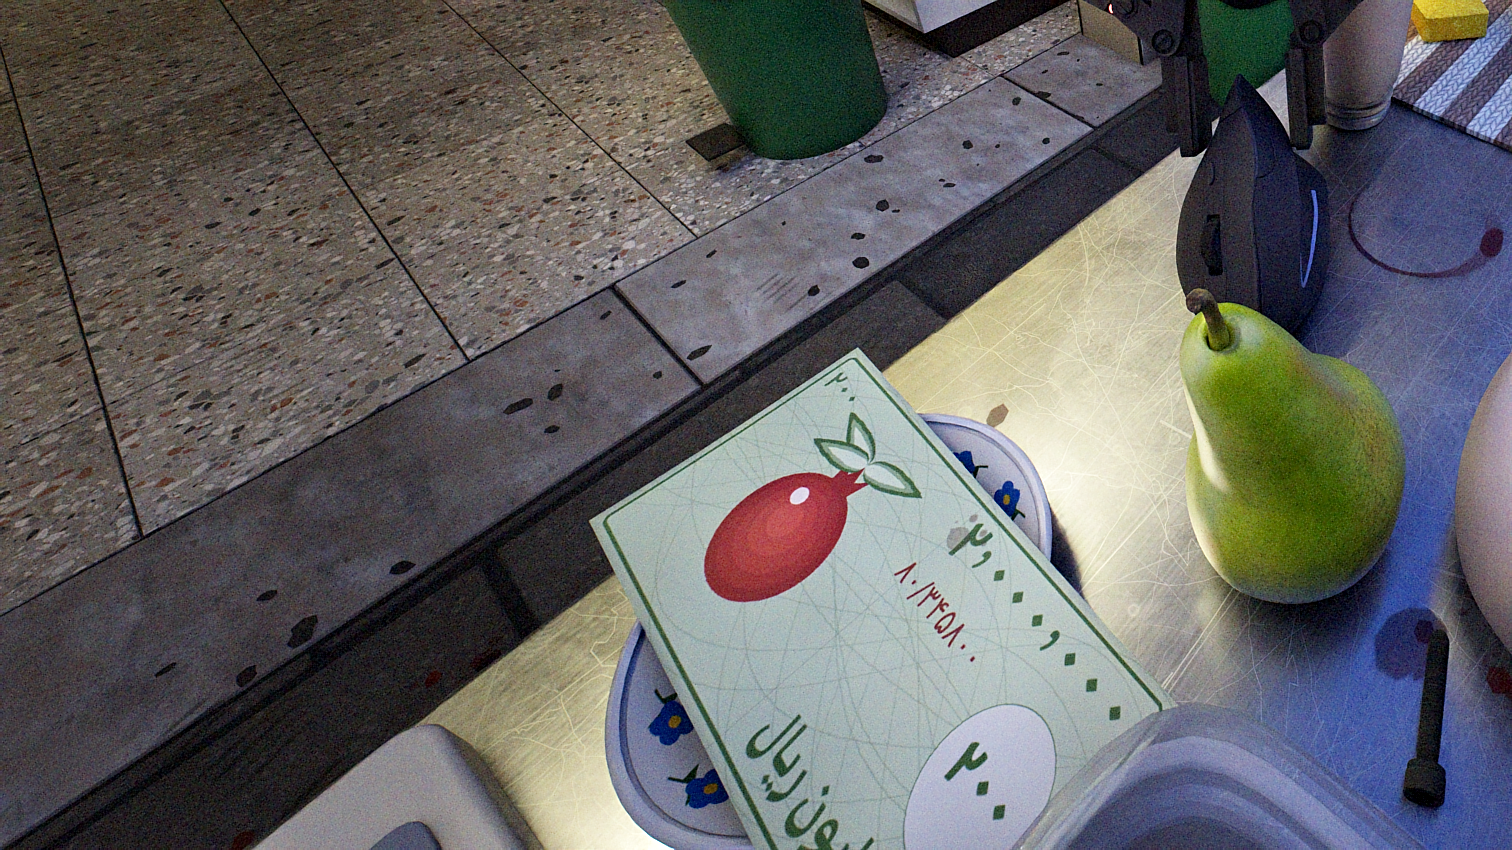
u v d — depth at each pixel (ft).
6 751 2.717
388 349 3.996
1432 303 1.067
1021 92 5.936
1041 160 5.345
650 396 3.862
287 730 2.796
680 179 5.046
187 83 5.574
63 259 4.344
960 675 0.647
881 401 0.836
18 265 4.295
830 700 0.631
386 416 3.721
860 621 0.677
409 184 4.904
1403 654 0.738
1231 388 0.601
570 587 3.190
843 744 0.609
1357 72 1.255
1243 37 5.448
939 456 0.792
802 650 0.658
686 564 0.702
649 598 0.679
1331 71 1.266
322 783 2.690
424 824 0.578
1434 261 1.127
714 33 4.628
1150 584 0.776
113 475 3.452
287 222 4.618
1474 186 1.256
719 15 4.560
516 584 3.193
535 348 4.042
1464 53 1.540
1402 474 0.748
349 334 4.053
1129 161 5.377
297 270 4.353
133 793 2.653
